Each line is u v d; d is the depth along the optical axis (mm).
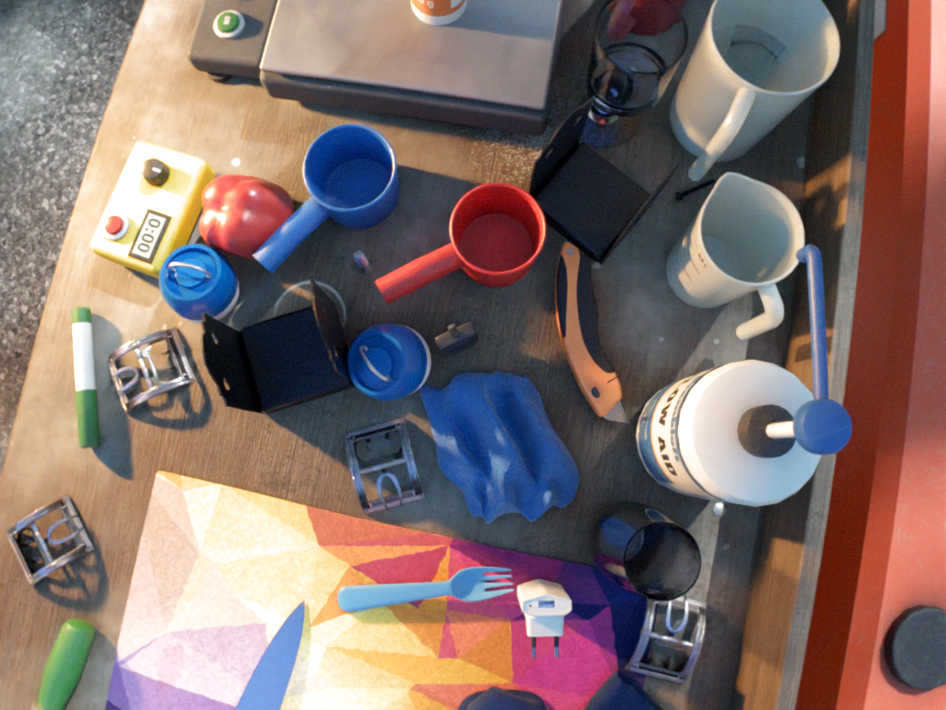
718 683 607
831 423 377
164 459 637
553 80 644
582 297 639
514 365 650
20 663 608
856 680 690
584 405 645
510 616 613
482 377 623
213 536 623
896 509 708
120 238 626
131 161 639
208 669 606
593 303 638
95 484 633
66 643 583
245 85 692
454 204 673
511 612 614
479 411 608
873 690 680
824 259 604
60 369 649
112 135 685
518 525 629
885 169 822
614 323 656
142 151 640
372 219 643
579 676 605
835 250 585
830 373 558
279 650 605
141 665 606
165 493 629
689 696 606
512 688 604
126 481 634
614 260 665
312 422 642
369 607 607
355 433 635
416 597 605
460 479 615
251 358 632
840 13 650
